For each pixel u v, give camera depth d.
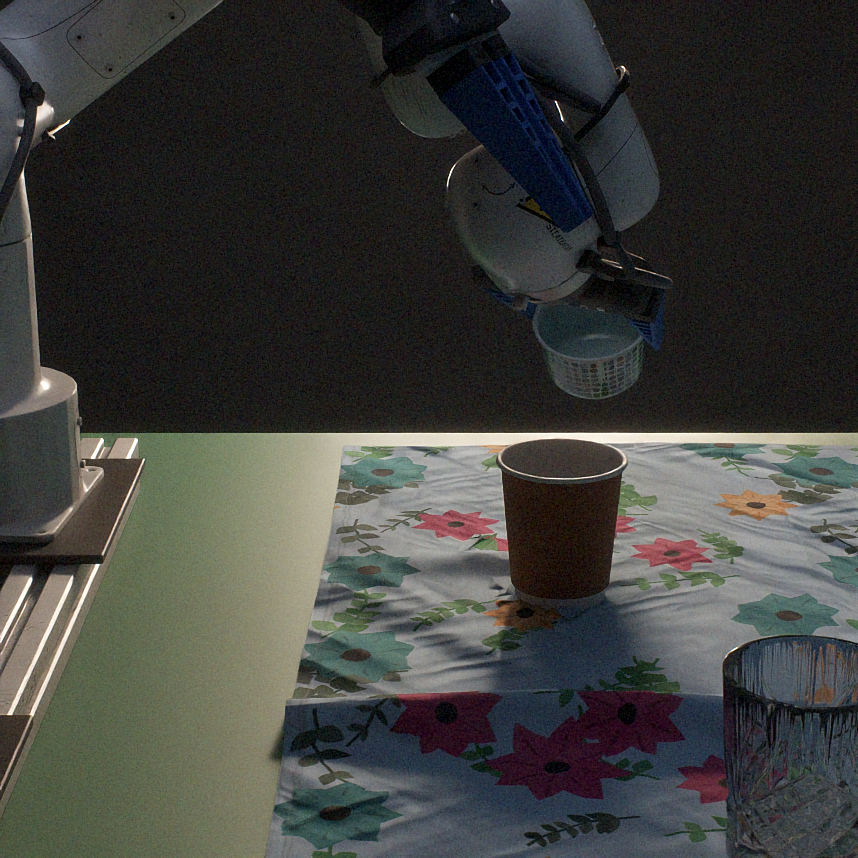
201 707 1.161
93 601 1.305
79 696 1.175
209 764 1.097
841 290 3.177
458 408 3.266
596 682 1.187
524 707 1.121
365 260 3.200
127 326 3.253
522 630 1.257
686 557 1.368
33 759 1.103
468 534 1.409
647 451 1.571
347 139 3.144
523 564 1.278
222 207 3.186
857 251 3.157
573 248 1.244
